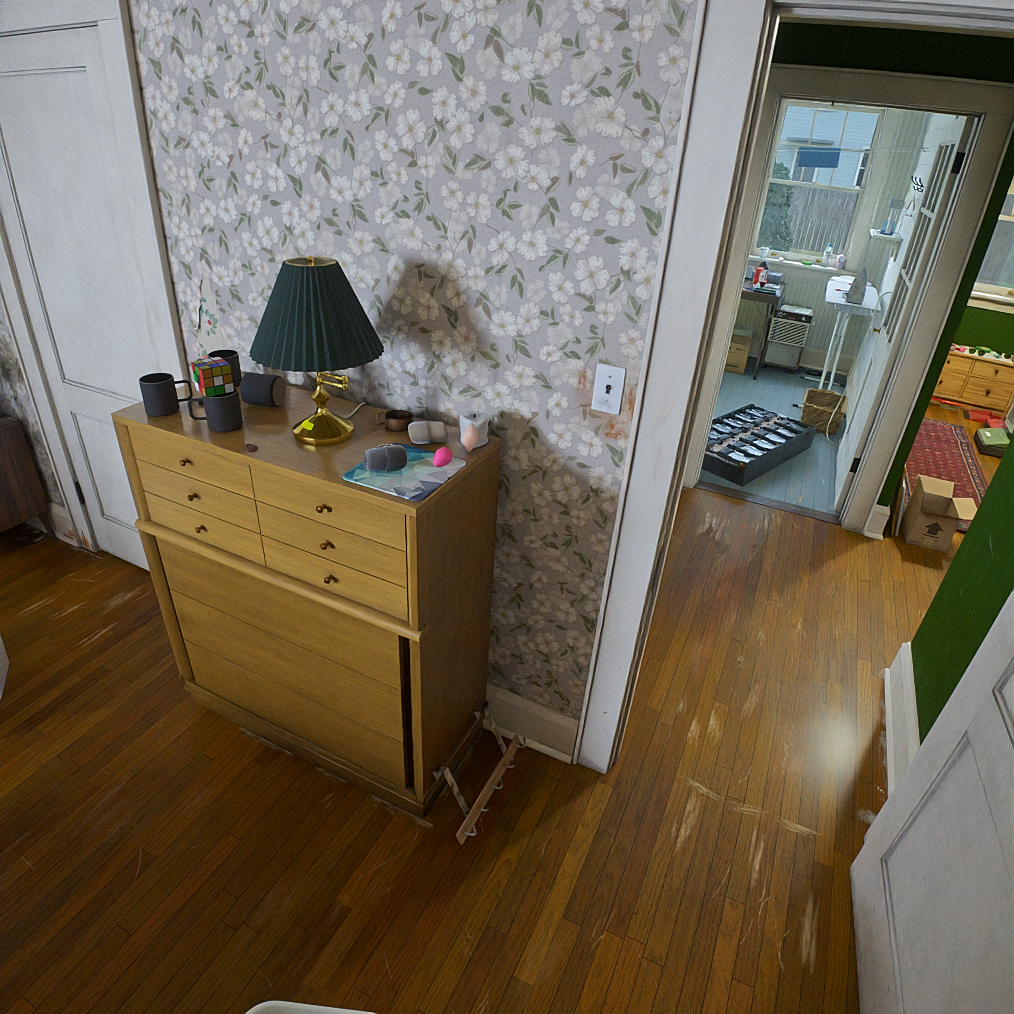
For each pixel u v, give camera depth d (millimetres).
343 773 2008
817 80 2685
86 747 2054
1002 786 1179
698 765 2147
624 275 1378
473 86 1330
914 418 3145
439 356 1675
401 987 1527
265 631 1818
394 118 1436
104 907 1629
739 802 2029
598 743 2046
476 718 2096
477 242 1488
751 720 2327
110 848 1770
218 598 1848
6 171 2092
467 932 1651
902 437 3210
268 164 1633
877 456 3288
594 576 1777
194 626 1988
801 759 2184
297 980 1523
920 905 1384
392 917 1672
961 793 1343
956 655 1946
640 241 1331
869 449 3318
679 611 2846
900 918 1459
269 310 1413
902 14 1007
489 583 1880
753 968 1598
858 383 5141
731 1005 1521
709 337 1395
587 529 1717
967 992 1113
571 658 1955
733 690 2452
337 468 1476
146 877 1709
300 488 1495
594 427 1574
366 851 1827
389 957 1585
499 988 1538
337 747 1935
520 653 2041
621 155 1271
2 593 2675
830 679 2524
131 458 1741
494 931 1657
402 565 1461
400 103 1414
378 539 1457
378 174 1516
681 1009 1512
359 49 1396
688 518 3540
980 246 2709
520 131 1333
